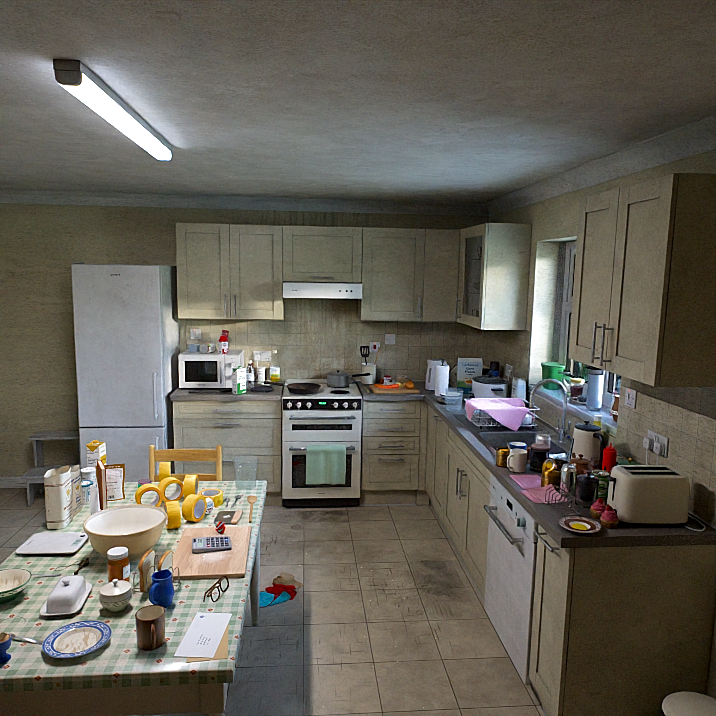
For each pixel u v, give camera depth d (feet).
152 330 14.150
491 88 6.209
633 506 7.328
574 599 7.210
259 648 9.712
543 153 9.462
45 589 6.636
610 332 7.894
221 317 15.335
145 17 4.610
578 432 9.261
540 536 7.675
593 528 7.166
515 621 8.809
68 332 16.085
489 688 8.873
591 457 9.169
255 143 9.114
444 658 9.546
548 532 7.412
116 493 9.182
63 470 8.420
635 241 7.357
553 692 7.557
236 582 6.859
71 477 8.501
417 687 8.866
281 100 6.788
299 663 9.359
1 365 16.060
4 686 5.200
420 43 5.029
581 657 7.334
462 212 16.494
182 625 6.012
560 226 11.975
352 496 15.312
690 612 7.373
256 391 15.202
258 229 15.097
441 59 5.395
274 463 15.138
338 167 11.074
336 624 10.412
